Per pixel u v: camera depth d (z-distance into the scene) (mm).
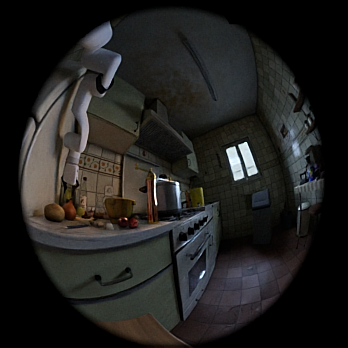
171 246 331
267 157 1167
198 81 996
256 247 720
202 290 384
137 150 1022
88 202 467
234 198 1596
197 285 365
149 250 240
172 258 318
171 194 505
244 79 687
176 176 1635
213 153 2065
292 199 510
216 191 1885
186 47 451
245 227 1296
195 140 2446
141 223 336
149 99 1281
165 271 251
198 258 458
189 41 340
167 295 197
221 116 1698
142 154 1079
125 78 790
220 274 613
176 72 859
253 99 999
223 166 1865
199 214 624
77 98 122
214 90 1086
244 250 844
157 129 833
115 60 96
